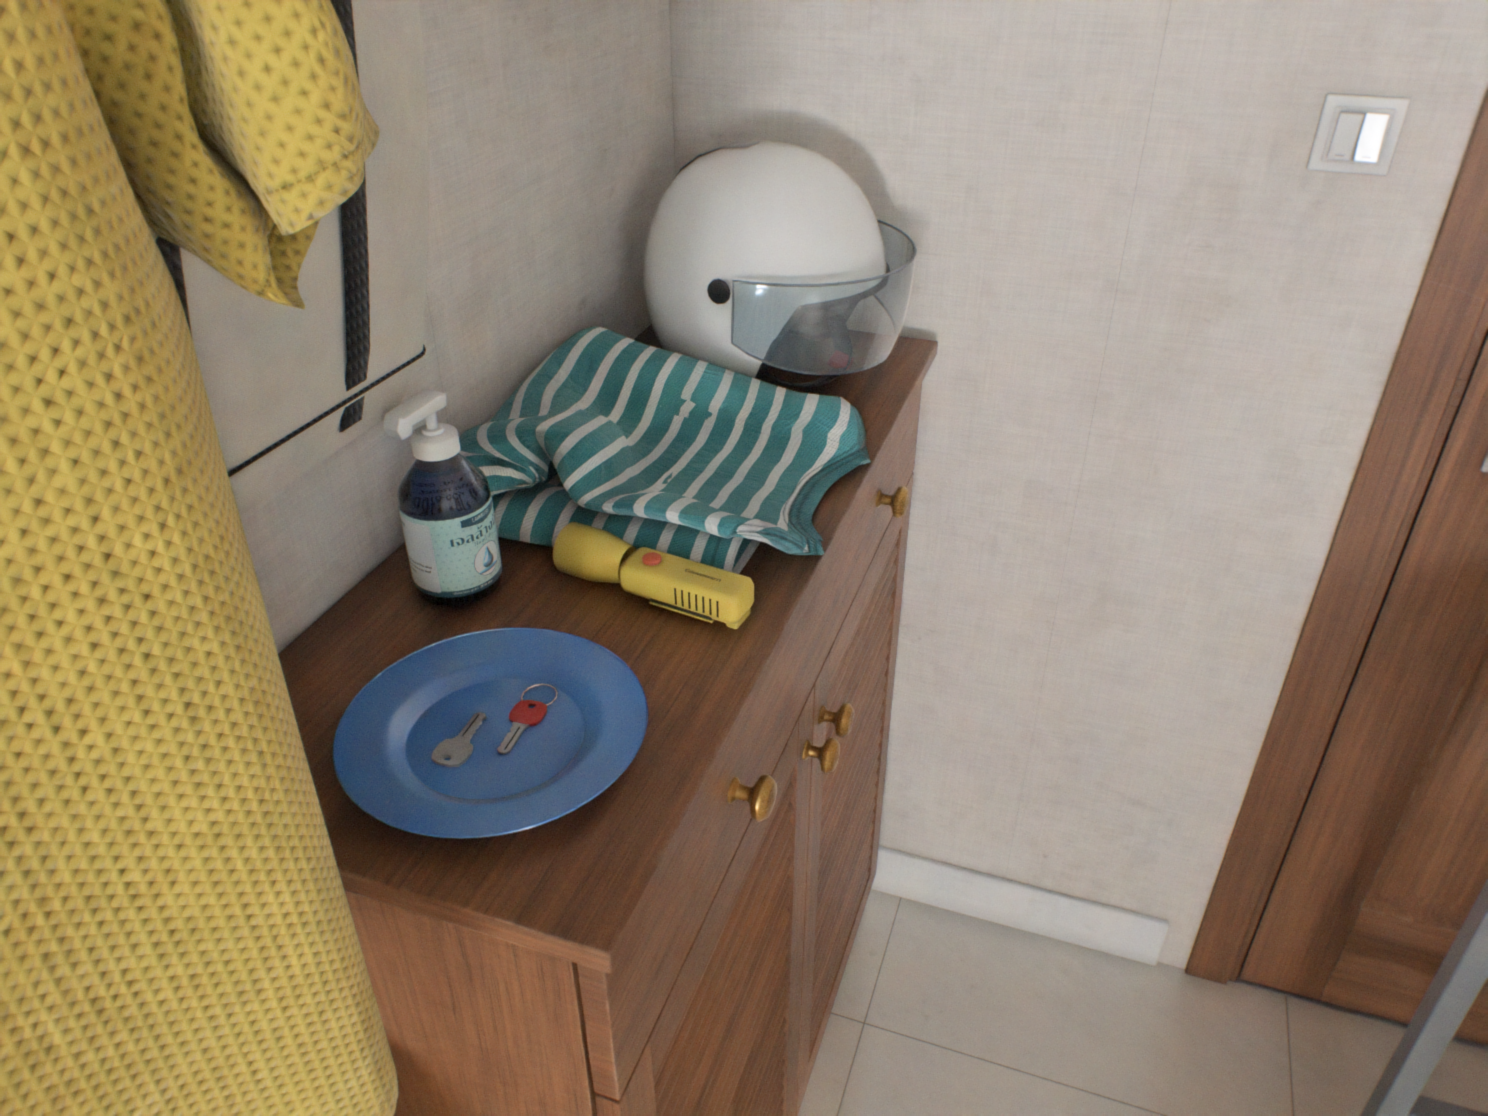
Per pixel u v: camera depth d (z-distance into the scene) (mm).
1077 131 1171
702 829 766
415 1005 719
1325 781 1485
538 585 882
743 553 908
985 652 1560
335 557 861
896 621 1483
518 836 663
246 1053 426
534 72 1004
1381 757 1438
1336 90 1075
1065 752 1605
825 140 1264
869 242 1104
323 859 443
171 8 343
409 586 881
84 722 328
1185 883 1657
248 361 617
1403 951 1589
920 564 1520
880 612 1367
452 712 745
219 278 575
